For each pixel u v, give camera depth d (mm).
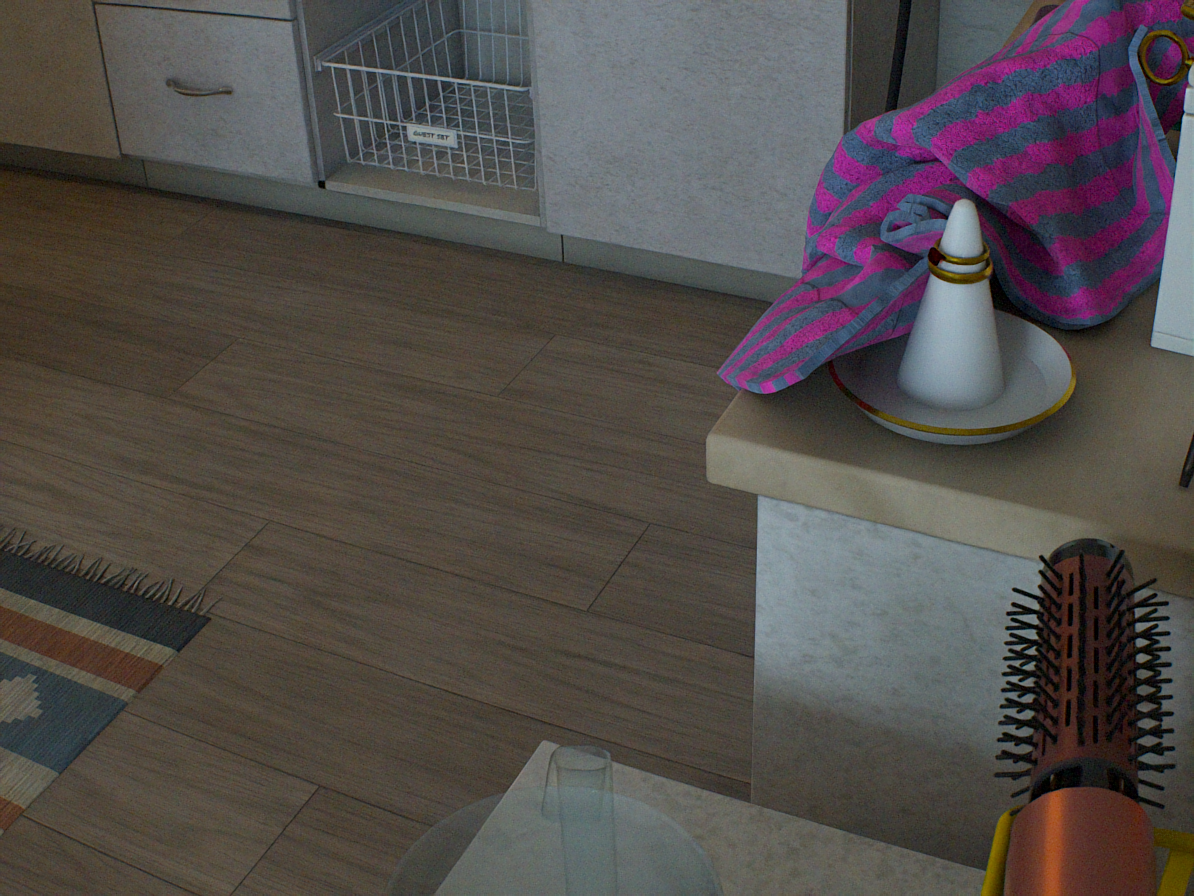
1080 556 469
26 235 2941
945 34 2702
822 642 624
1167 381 609
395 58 2936
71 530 2171
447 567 2074
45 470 2294
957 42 2701
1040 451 574
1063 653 451
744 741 1795
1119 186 718
